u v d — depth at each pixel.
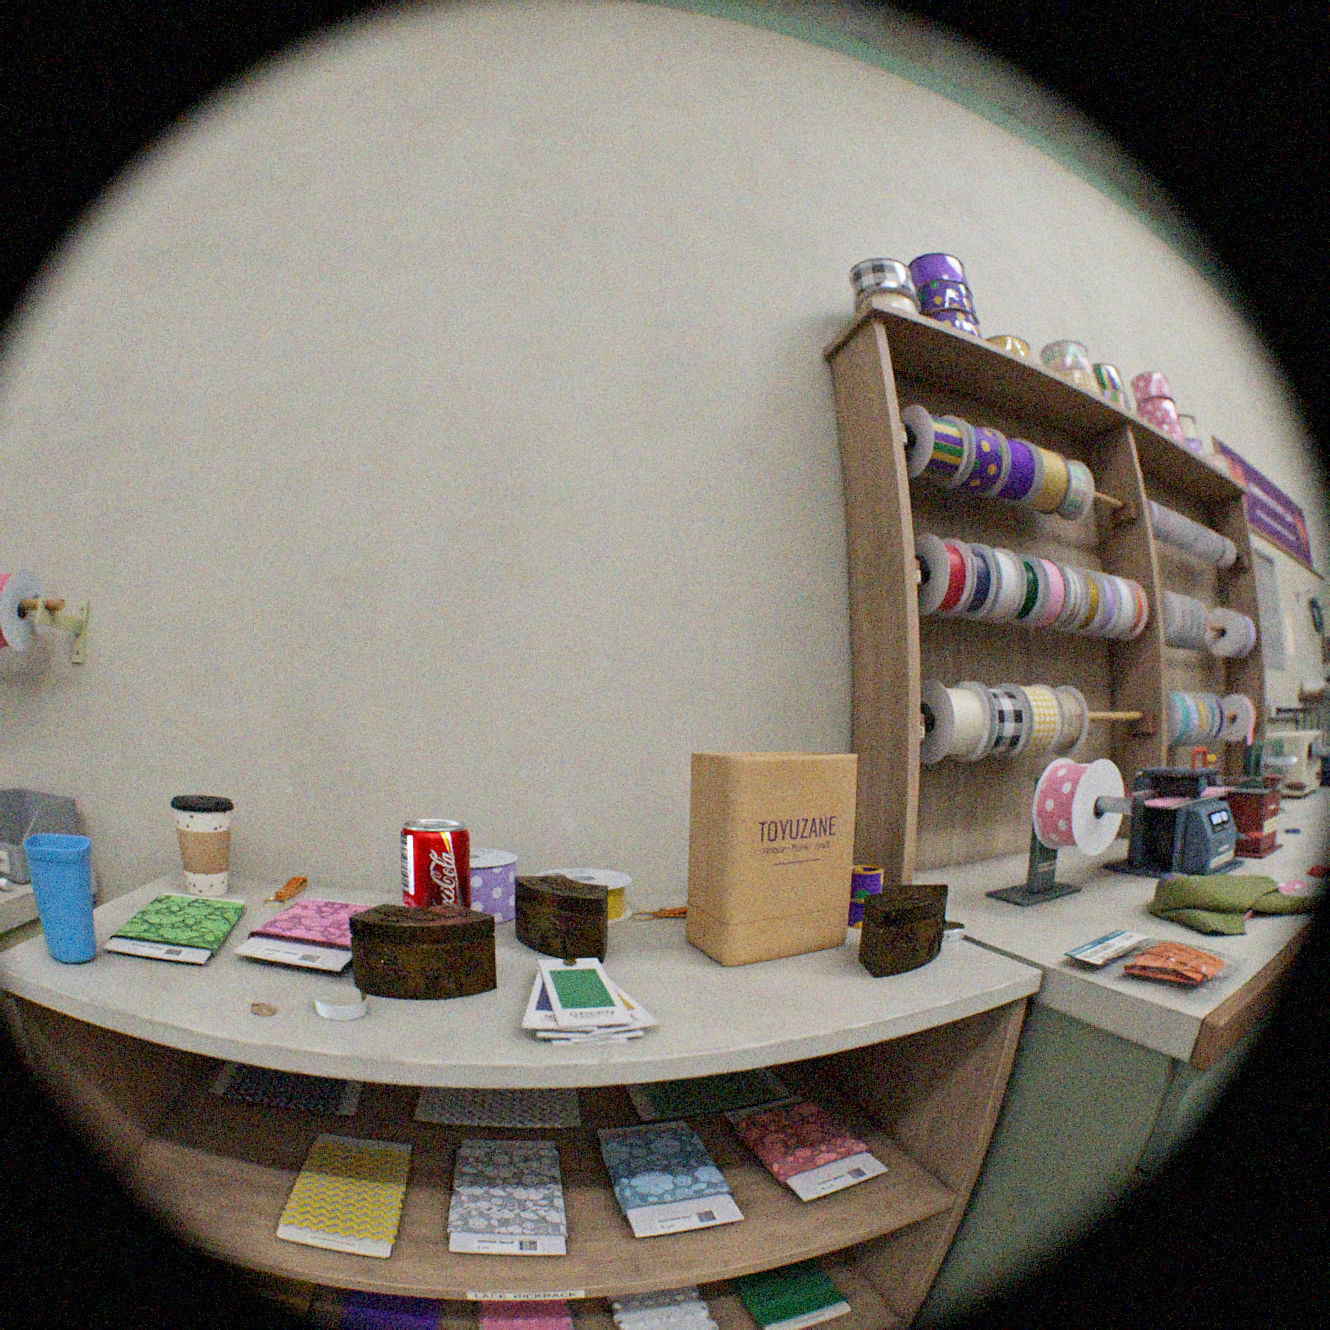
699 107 0.948
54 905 0.321
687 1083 0.740
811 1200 0.472
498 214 0.842
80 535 0.677
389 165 0.809
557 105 0.883
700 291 0.900
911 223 1.026
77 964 0.330
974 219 1.081
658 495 0.859
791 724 0.874
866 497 0.849
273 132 0.762
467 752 0.785
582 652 0.823
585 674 0.822
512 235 0.844
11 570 0.640
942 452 0.805
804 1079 0.742
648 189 0.901
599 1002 0.422
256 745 0.728
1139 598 0.889
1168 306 1.301
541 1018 0.395
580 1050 0.376
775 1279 0.526
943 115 1.137
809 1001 0.451
